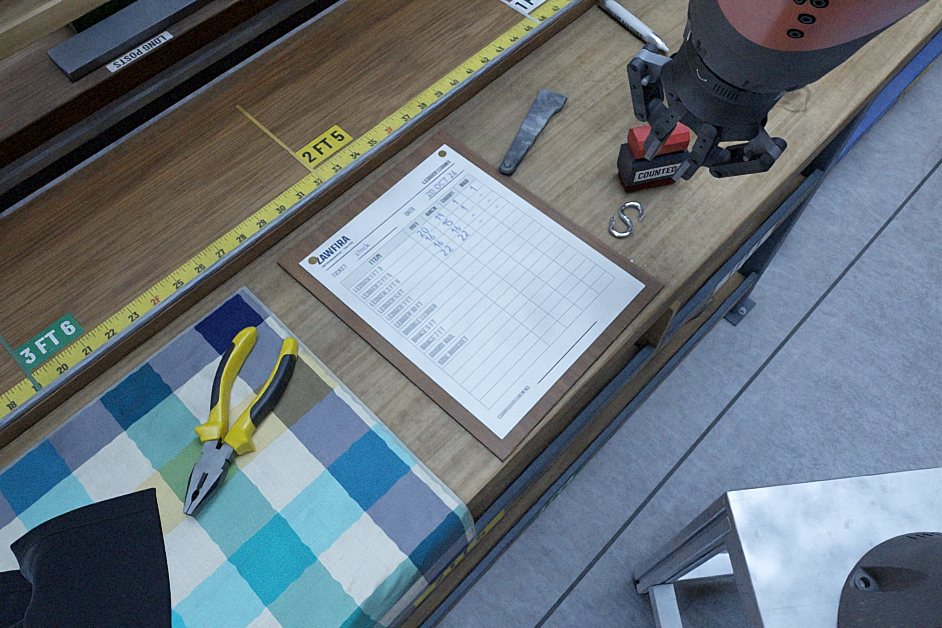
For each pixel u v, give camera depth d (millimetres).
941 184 1762
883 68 846
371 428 636
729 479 1413
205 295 705
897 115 1875
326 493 608
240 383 659
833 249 1674
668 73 500
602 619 1293
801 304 1604
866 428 1460
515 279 706
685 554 975
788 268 1650
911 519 779
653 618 1292
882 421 1467
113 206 736
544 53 867
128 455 628
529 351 667
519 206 749
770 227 1102
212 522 598
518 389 648
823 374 1520
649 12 900
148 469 621
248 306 699
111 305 678
